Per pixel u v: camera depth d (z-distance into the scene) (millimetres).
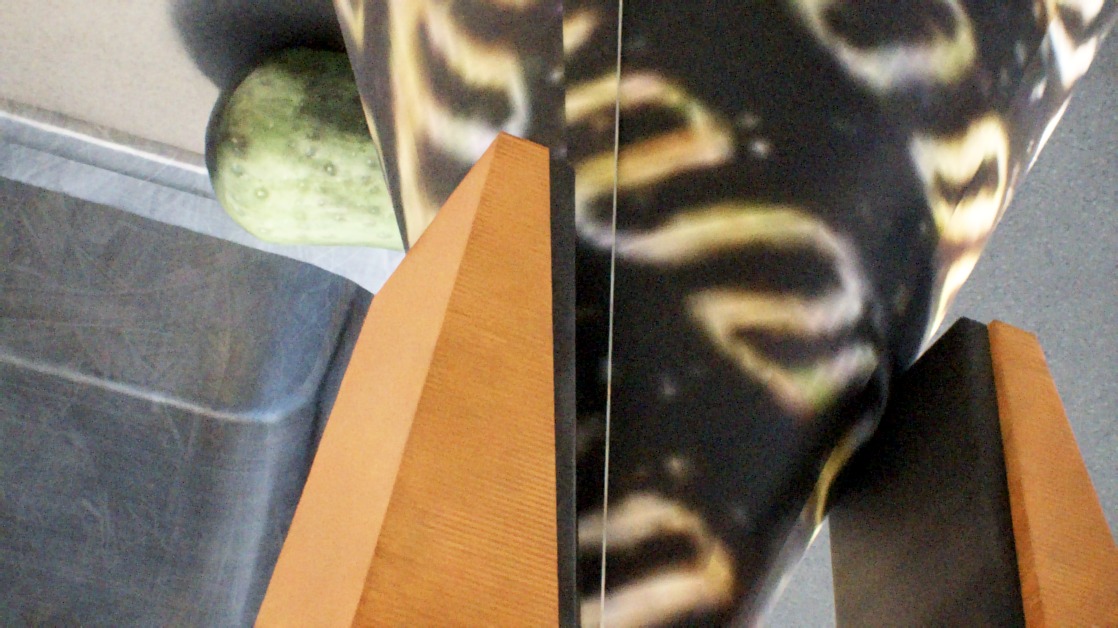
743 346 153
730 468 151
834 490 159
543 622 129
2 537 1246
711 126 157
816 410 156
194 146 857
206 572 1259
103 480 1271
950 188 165
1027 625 148
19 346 1283
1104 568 152
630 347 153
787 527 154
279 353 1254
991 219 174
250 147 782
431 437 133
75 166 871
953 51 165
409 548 128
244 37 811
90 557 1252
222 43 815
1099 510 155
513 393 138
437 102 166
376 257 884
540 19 162
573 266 147
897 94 162
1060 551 151
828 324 157
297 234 795
